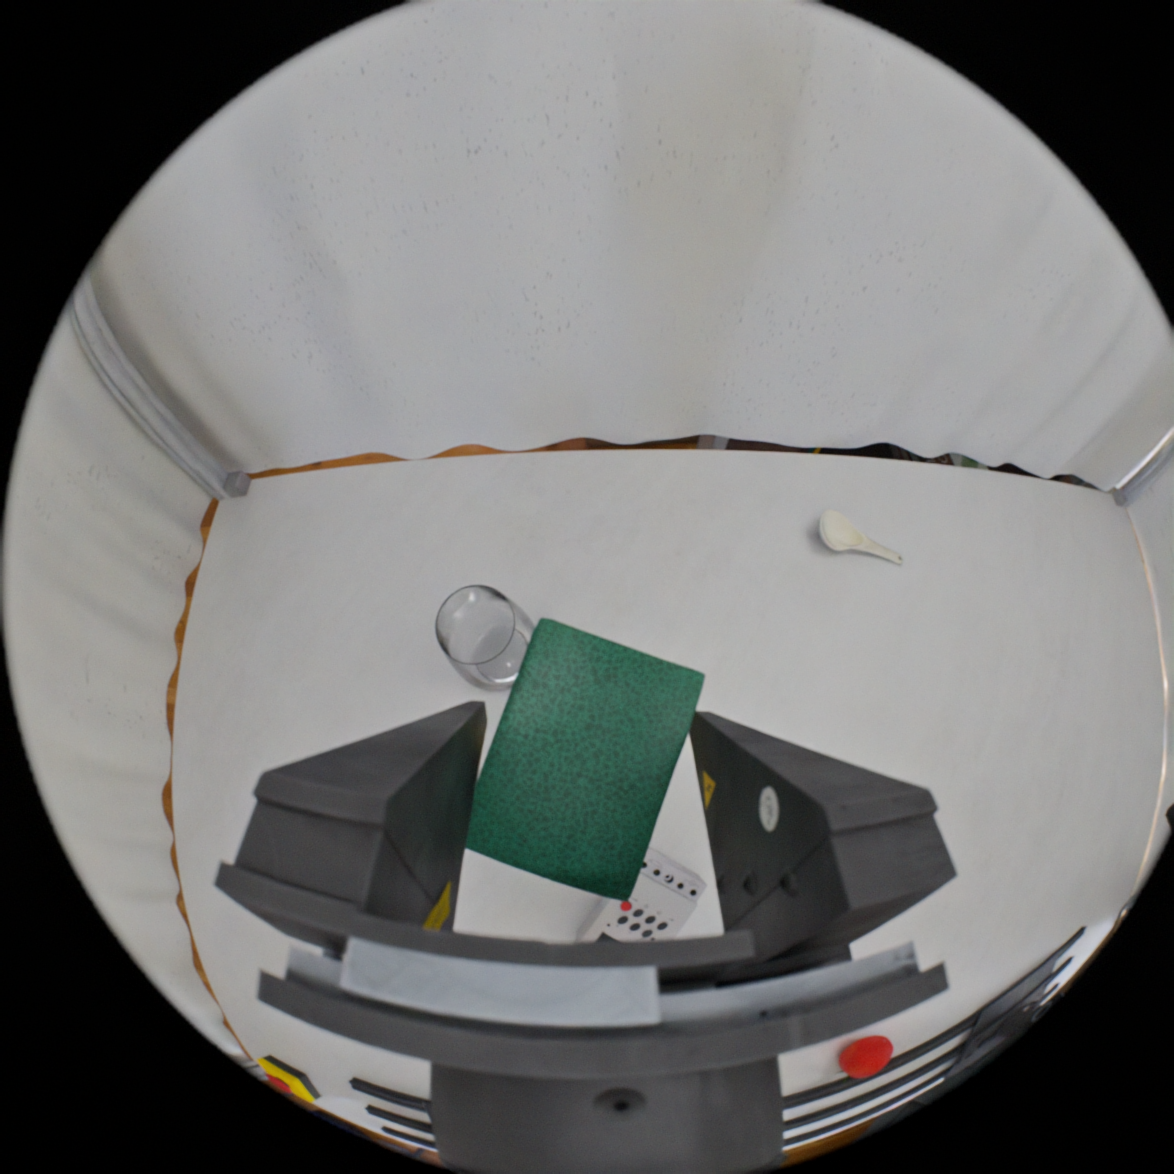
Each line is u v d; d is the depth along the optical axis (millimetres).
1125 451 460
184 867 330
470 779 127
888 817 67
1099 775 379
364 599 469
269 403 423
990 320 341
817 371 436
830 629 465
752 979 69
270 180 192
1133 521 543
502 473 528
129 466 347
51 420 167
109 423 295
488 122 197
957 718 426
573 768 138
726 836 113
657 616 468
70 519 243
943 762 409
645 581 482
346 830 59
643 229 294
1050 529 525
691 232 296
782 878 76
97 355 215
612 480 526
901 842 65
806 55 137
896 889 57
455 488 520
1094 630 463
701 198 267
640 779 138
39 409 129
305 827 58
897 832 66
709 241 303
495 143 214
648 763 140
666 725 144
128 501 339
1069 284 240
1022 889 336
